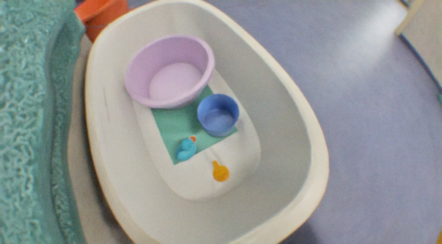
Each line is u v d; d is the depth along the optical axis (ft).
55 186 0.252
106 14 1.263
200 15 1.283
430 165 1.143
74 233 0.239
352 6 3.057
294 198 0.609
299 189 0.633
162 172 1.151
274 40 2.015
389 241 0.837
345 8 2.872
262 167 1.099
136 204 0.665
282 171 0.855
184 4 1.284
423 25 1.665
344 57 1.965
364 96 1.672
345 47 2.080
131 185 0.751
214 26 1.224
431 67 1.963
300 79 1.738
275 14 2.333
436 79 1.889
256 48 0.961
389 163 1.273
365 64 1.948
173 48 1.426
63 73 0.470
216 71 1.541
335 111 1.569
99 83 0.962
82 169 0.627
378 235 0.919
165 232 0.608
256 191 0.882
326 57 1.929
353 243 0.947
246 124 1.317
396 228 0.889
